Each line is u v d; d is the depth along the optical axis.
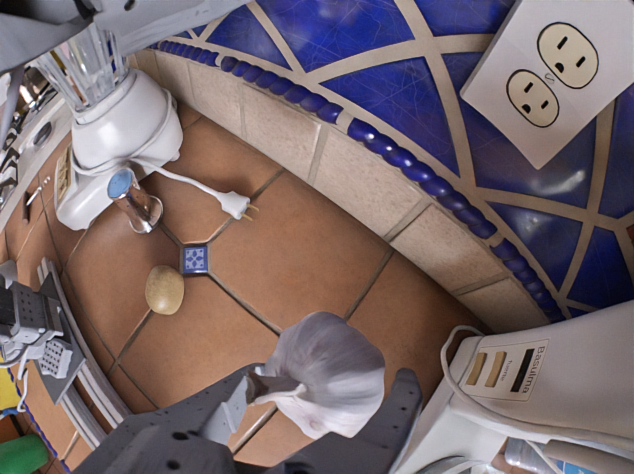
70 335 0.166
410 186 0.210
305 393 0.084
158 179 0.289
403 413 0.062
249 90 0.231
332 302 0.269
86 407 0.158
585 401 0.051
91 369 0.170
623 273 0.069
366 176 0.236
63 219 0.192
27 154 0.284
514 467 0.188
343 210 0.309
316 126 0.222
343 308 0.269
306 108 0.200
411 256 0.285
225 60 0.204
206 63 0.215
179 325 0.236
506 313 0.232
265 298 0.261
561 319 0.158
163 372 0.214
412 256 0.284
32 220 0.223
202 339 0.236
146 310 0.234
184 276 0.257
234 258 0.270
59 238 0.232
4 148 0.256
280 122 0.248
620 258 0.069
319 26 0.130
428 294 0.288
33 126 0.294
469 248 0.212
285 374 0.091
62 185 0.186
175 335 0.231
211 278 0.262
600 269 0.093
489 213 0.170
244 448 0.198
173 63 0.257
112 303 0.226
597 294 0.103
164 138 0.247
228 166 0.309
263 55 0.181
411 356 0.259
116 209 0.266
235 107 0.273
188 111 0.336
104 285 0.231
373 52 0.131
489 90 0.093
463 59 0.094
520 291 0.193
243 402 0.084
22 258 0.195
